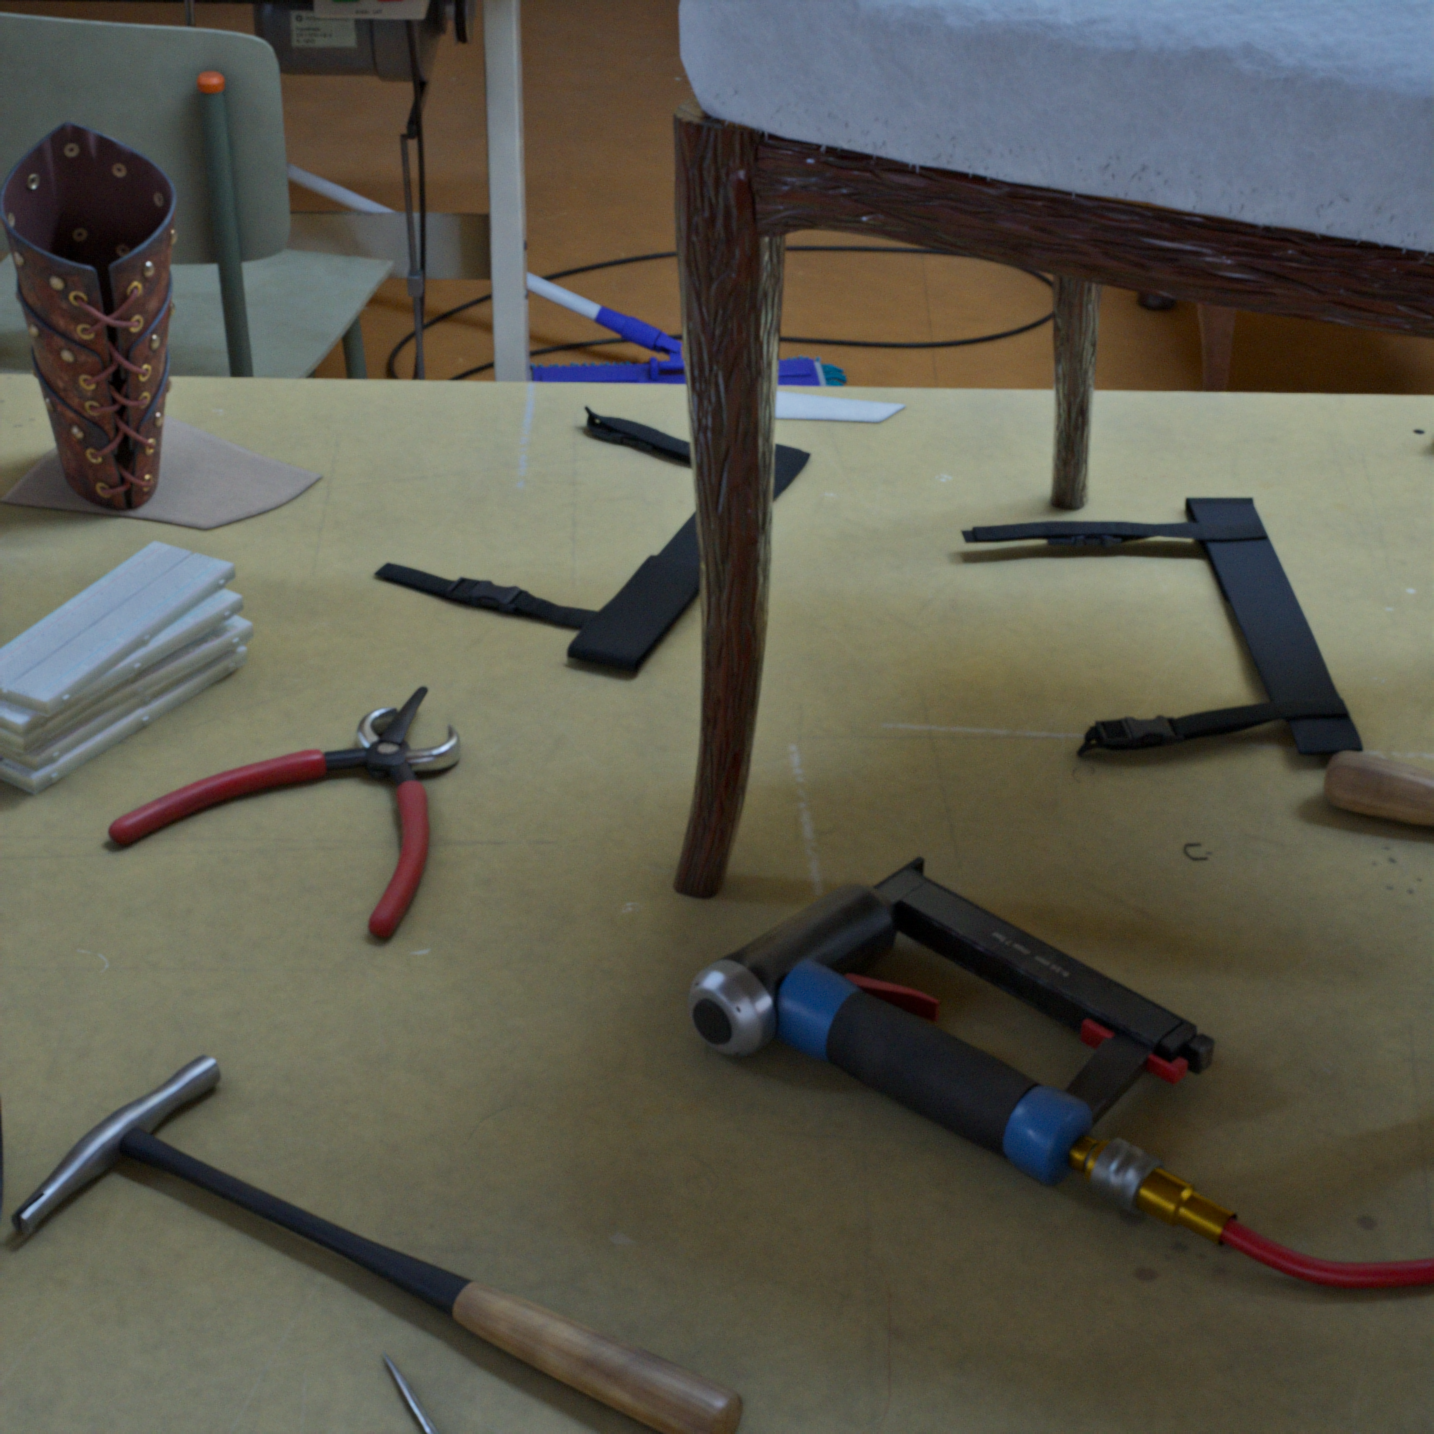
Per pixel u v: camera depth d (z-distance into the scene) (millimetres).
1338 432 1904
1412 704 1621
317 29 3152
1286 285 1167
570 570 1739
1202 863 1489
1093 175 1174
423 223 3240
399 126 4565
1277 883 1475
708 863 1451
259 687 1624
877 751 1575
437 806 1526
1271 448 1883
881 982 1358
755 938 1431
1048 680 1639
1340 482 1844
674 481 1837
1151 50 1140
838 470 1851
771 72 1212
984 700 1620
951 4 1171
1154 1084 1340
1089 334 1718
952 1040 1303
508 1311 1183
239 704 1609
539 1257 1239
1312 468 1860
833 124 1214
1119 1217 1263
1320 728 1579
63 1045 1356
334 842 1497
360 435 1886
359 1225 1254
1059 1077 1343
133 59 2529
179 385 1946
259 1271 1230
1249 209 1153
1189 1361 1191
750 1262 1237
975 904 1405
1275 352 3897
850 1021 1319
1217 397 1946
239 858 1485
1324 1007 1389
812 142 1230
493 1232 1252
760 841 1502
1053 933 1437
